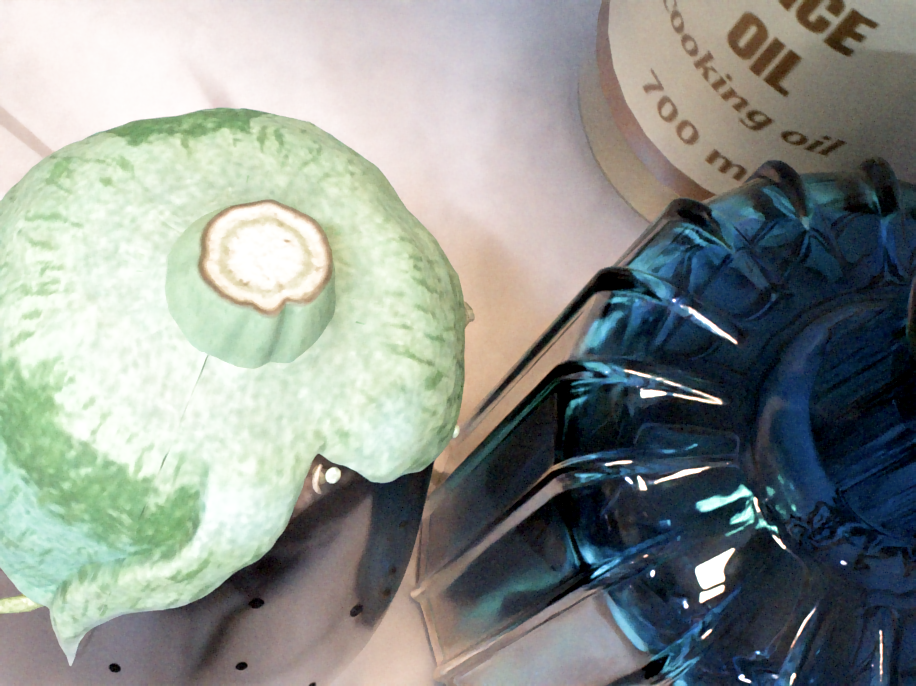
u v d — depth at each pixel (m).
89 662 0.286
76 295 0.246
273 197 0.250
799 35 0.325
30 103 0.405
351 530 0.262
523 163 0.414
